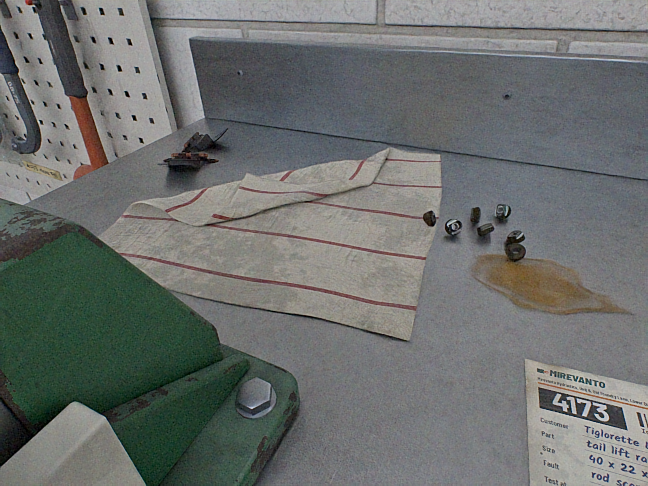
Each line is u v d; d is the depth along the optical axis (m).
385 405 0.225
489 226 0.343
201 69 0.589
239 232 0.369
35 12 0.748
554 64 0.399
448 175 0.444
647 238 0.338
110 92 0.770
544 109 0.423
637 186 0.407
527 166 0.453
